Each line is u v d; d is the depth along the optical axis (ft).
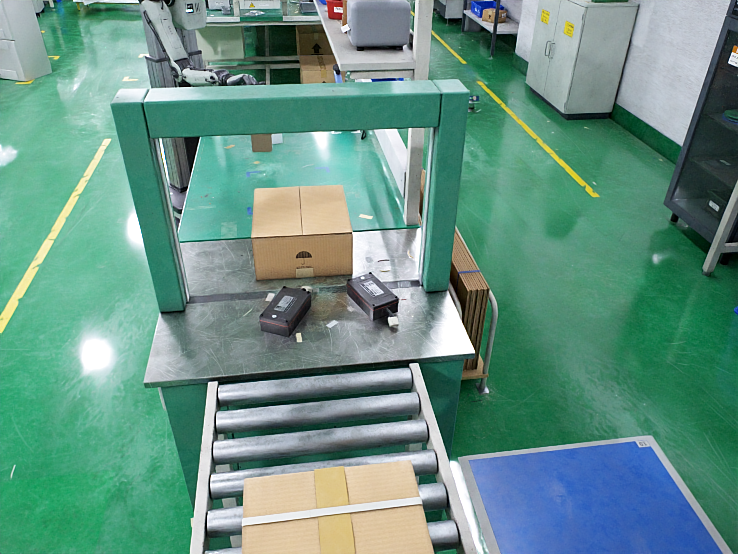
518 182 13.211
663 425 7.414
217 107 4.035
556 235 11.289
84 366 8.156
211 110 4.041
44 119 16.118
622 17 15.152
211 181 7.022
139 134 4.062
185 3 8.792
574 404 7.689
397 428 3.942
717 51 10.011
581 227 11.559
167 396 4.412
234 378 4.363
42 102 17.280
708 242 11.147
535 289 9.810
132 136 4.063
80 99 17.549
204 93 4.114
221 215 6.334
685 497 6.543
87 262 10.306
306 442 3.851
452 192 4.677
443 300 5.125
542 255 10.690
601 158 14.394
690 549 6.035
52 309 9.198
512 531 6.174
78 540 6.045
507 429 7.328
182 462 4.845
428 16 5.048
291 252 5.211
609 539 6.114
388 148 6.808
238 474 3.624
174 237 4.689
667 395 7.844
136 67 20.449
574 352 8.527
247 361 4.457
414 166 5.828
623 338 8.800
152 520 6.242
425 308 5.028
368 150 7.867
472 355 4.586
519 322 9.082
